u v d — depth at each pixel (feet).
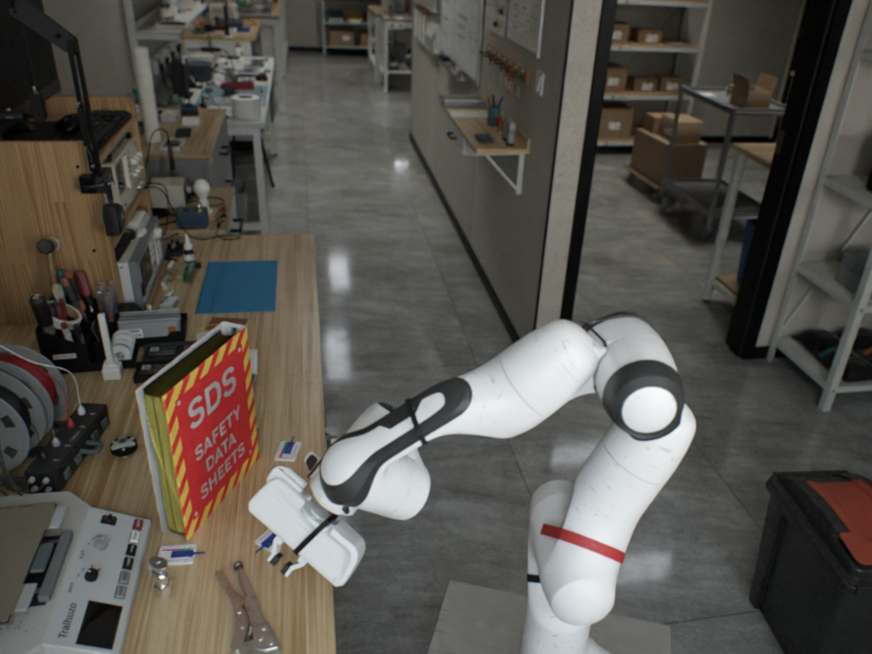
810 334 11.328
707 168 21.543
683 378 11.149
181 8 16.163
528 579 3.999
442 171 17.561
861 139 10.280
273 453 5.153
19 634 3.512
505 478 8.885
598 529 3.507
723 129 24.185
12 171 5.914
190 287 7.356
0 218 6.069
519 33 10.676
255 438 4.992
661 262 15.111
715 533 8.267
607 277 14.308
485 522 8.211
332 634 3.879
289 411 5.599
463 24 14.276
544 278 10.381
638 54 22.462
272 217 16.181
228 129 13.244
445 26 16.071
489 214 13.128
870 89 9.939
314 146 21.398
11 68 6.201
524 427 3.312
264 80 16.401
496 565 7.669
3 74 6.032
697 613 7.272
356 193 17.931
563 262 10.316
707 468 9.276
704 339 12.279
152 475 4.220
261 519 3.876
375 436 3.318
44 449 4.775
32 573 3.826
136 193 7.573
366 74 31.864
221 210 9.272
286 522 3.855
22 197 6.023
